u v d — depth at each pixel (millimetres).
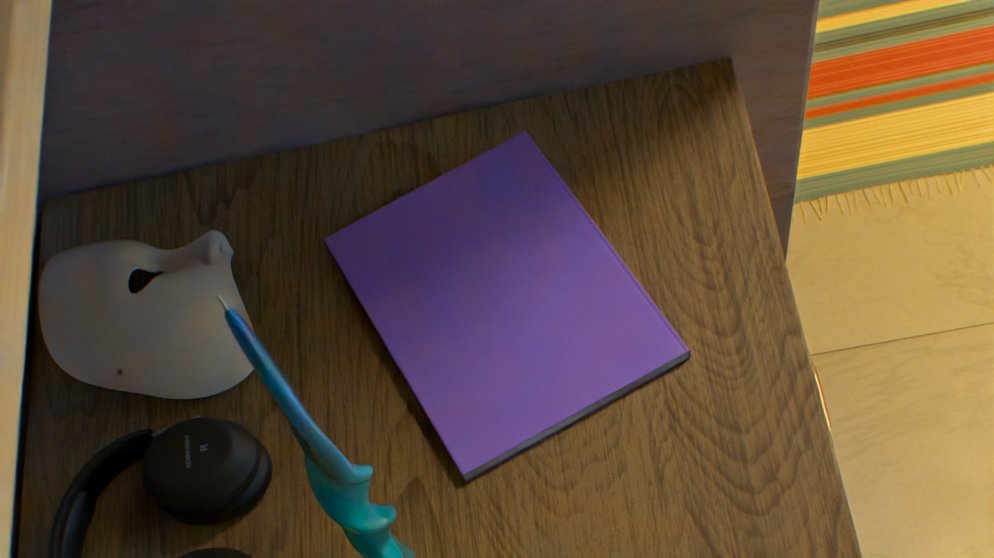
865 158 1613
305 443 515
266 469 719
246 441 705
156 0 722
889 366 1484
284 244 808
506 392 717
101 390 785
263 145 849
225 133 833
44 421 783
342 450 733
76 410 782
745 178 763
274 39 760
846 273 1549
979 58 1647
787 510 665
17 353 297
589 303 733
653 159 782
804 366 700
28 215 316
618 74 821
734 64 824
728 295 729
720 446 688
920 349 1486
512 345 730
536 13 763
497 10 758
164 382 750
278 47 767
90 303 756
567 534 683
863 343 1503
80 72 768
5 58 323
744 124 780
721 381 706
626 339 717
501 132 814
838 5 1731
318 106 819
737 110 786
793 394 694
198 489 691
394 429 732
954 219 1554
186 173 851
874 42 1691
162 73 776
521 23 770
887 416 1457
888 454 1436
